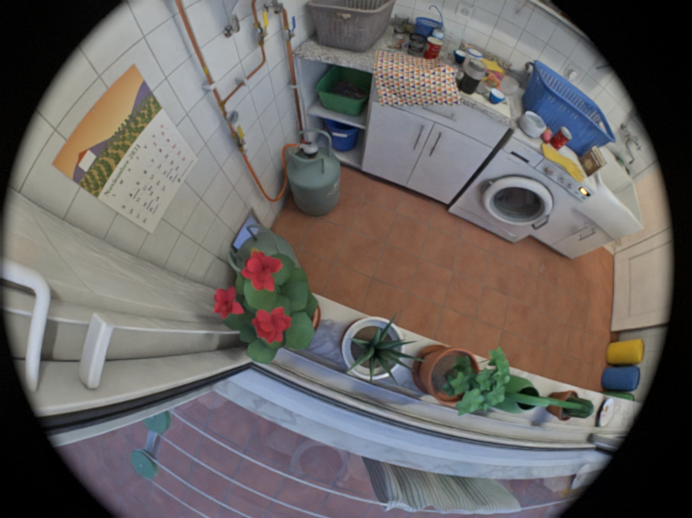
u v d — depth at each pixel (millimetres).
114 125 381
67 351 116
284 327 243
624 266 1398
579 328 1419
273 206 1528
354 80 1377
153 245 688
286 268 309
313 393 432
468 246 1597
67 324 116
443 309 1482
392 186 1715
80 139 307
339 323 537
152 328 205
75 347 125
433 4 787
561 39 557
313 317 454
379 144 1338
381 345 367
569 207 1003
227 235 1137
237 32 528
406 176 1508
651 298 946
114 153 420
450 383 324
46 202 276
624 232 884
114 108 356
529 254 1587
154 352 242
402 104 991
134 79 362
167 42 377
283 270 310
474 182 1268
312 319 453
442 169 1306
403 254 1577
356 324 429
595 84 624
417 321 1463
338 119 1306
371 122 1201
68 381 91
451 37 836
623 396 915
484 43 875
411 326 1454
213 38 502
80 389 95
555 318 1450
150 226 643
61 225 276
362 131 1725
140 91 399
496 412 473
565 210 1040
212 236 1016
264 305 273
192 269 953
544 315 1459
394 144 1289
